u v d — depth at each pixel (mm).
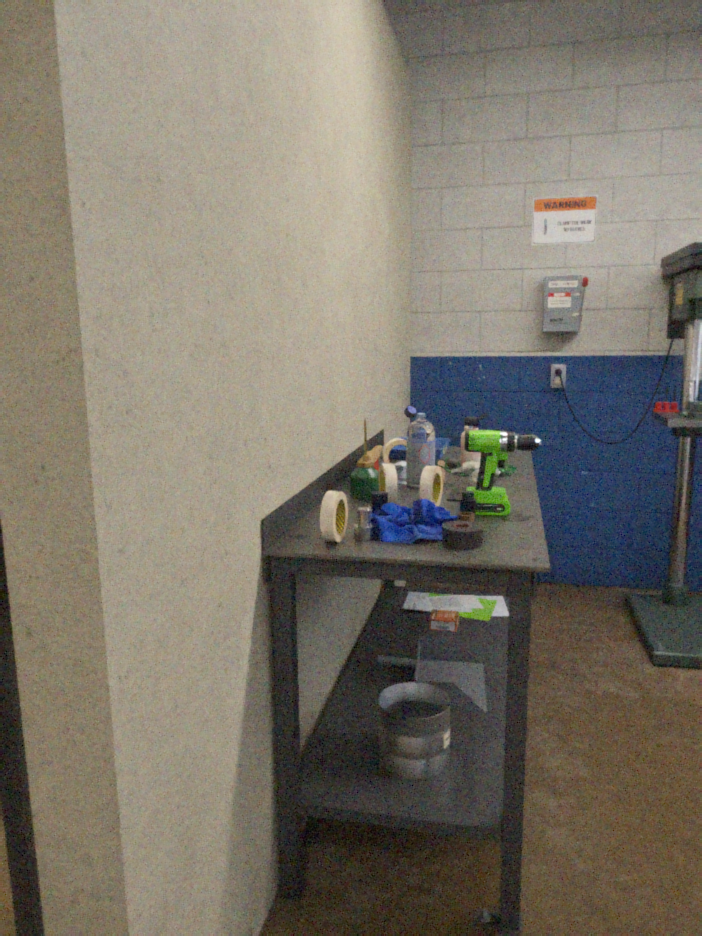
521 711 1473
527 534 1614
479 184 3482
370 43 2484
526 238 3480
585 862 1777
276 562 1533
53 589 932
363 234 2460
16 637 960
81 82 844
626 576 3672
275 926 1595
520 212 3464
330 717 1996
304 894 1686
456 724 1953
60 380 874
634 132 3294
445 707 1808
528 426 3642
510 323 3569
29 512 919
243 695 1436
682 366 3136
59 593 932
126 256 954
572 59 3295
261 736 1553
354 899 1669
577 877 1728
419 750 1701
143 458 1014
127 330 962
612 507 3624
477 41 3368
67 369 869
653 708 2499
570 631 3151
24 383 886
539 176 3416
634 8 3204
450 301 3613
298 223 1713
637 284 3409
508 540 1569
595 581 3711
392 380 3162
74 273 844
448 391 3698
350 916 1620
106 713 950
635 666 2814
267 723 1590
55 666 954
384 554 1479
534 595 1404
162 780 1099
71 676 952
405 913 1627
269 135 1493
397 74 3061
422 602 2840
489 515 1786
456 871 1752
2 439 908
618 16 3223
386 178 2870
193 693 1202
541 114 3365
